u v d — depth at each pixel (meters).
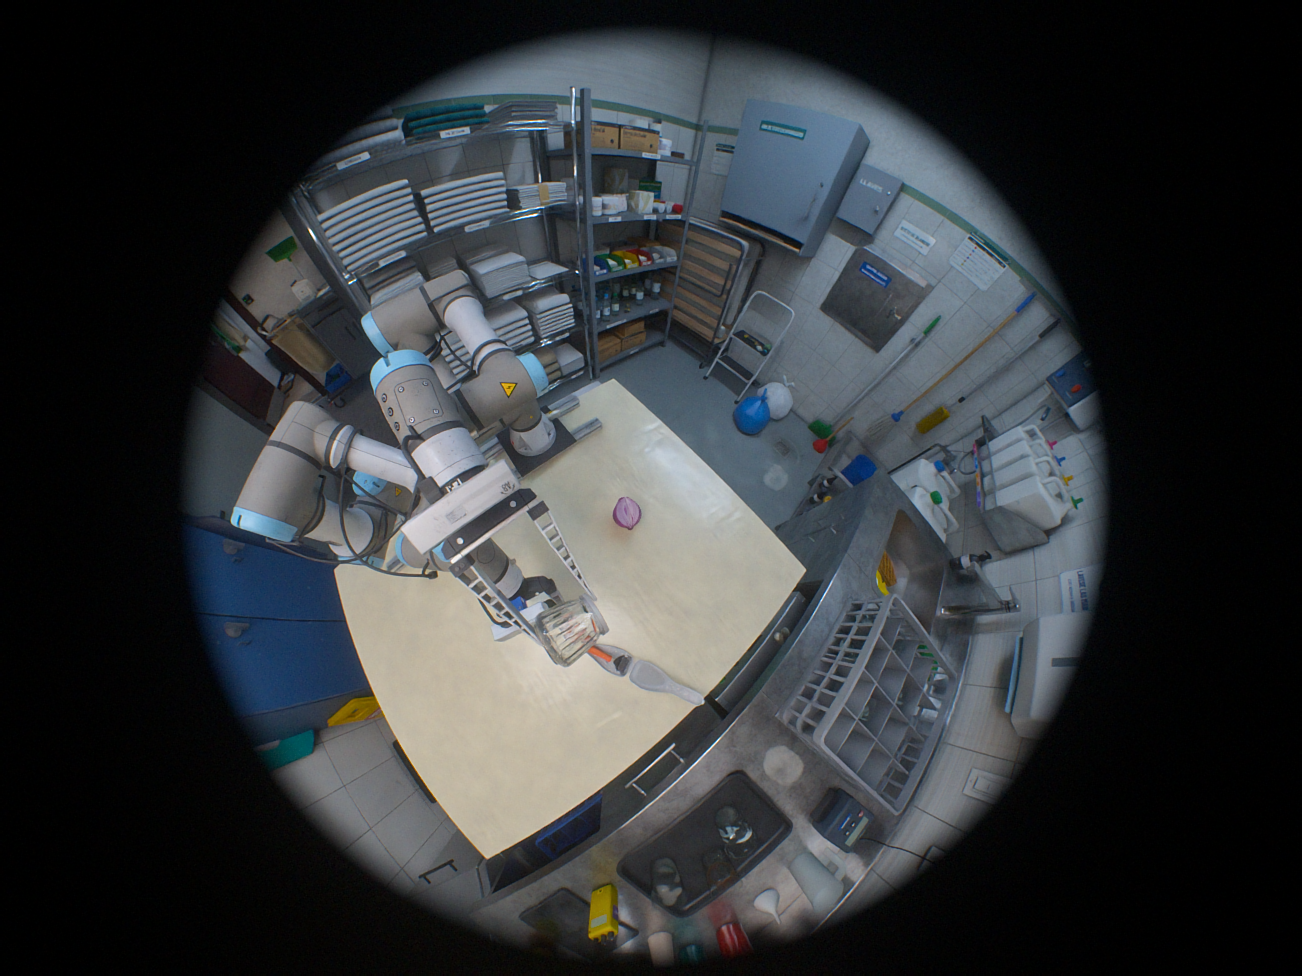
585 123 0.519
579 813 0.500
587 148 0.622
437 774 0.310
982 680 0.323
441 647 0.436
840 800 0.311
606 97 0.580
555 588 0.398
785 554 0.613
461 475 0.186
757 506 1.669
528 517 0.588
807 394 1.920
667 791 0.355
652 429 0.736
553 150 0.692
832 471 1.598
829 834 0.258
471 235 0.893
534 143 0.653
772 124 0.585
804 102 0.480
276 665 0.276
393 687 0.373
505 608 0.212
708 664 0.489
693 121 0.864
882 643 0.415
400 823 0.383
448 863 0.274
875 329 1.171
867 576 0.595
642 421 0.745
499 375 0.262
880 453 1.656
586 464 0.665
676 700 0.452
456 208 0.574
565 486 0.632
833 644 0.503
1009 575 0.418
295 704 0.266
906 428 1.376
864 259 0.950
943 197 0.429
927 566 0.705
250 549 0.342
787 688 0.463
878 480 0.756
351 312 0.725
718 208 1.346
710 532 0.620
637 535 0.599
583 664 0.468
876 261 0.906
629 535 0.597
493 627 0.302
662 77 0.542
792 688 0.463
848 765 0.313
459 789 0.305
